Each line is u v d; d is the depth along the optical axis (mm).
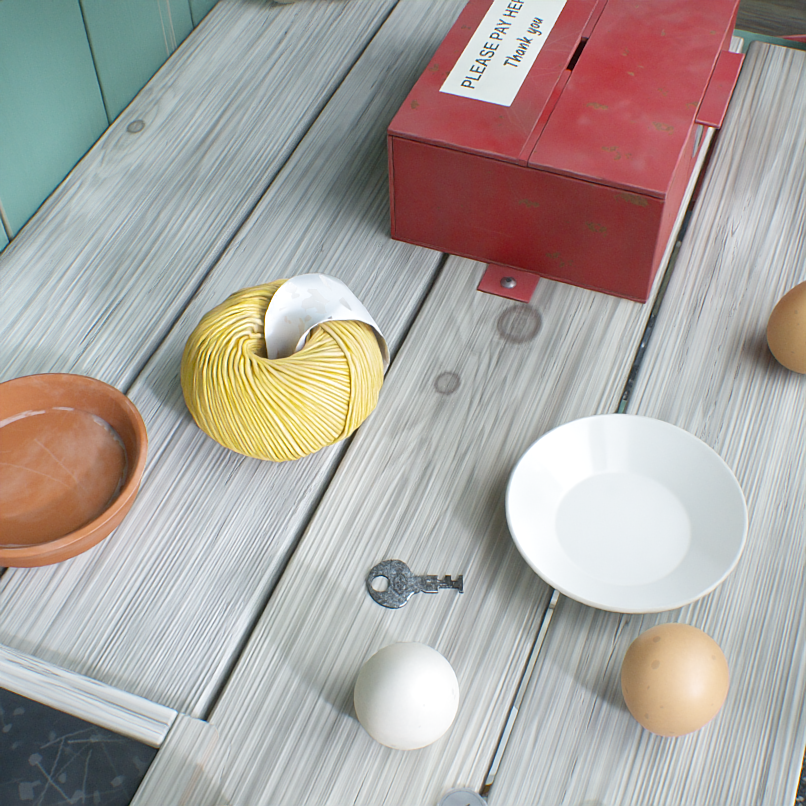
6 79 659
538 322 654
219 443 604
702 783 489
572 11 704
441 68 669
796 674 520
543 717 509
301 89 790
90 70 735
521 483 559
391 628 537
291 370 562
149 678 522
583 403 617
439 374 631
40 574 556
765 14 1141
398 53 814
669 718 467
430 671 466
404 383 627
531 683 519
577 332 649
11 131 677
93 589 551
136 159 746
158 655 529
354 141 754
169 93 789
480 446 601
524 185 630
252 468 594
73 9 700
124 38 761
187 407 619
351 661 527
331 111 774
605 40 685
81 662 527
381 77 797
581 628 535
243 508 579
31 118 691
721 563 531
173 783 480
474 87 657
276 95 786
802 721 506
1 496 575
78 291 673
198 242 697
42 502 573
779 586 548
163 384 629
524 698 515
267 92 788
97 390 600
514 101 649
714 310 658
